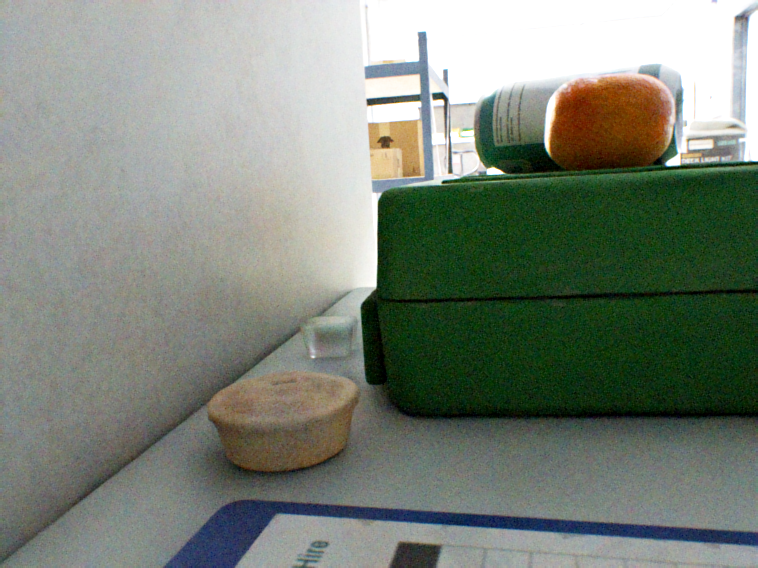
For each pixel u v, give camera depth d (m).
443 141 7.461
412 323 0.272
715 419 0.263
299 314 0.478
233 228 0.368
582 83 0.313
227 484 0.232
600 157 0.313
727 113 5.200
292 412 0.233
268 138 0.427
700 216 0.250
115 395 0.255
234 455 0.241
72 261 0.232
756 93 4.847
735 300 0.251
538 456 0.239
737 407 0.261
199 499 0.222
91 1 0.248
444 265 0.267
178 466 0.250
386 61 2.986
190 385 0.314
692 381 0.261
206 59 0.341
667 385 0.262
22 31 0.212
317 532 0.190
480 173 7.604
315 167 0.529
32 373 0.211
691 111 6.079
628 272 0.256
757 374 0.256
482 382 0.274
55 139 0.225
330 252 0.565
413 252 0.268
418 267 0.268
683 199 0.250
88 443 0.238
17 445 0.204
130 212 0.269
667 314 0.256
